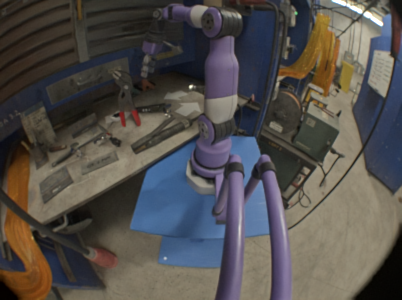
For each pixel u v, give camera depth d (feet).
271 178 0.507
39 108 1.540
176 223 1.214
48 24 1.167
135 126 2.146
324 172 4.370
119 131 2.056
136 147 1.663
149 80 3.627
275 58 2.032
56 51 1.473
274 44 1.389
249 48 2.309
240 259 0.264
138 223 1.193
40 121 1.584
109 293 1.735
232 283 0.205
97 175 1.445
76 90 1.926
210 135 1.131
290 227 2.845
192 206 1.357
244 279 2.196
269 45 2.002
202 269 2.571
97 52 1.951
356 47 10.553
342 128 6.753
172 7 1.106
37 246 0.994
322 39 8.804
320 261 1.838
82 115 2.226
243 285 2.057
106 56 2.045
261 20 1.882
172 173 1.681
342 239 2.010
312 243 2.453
